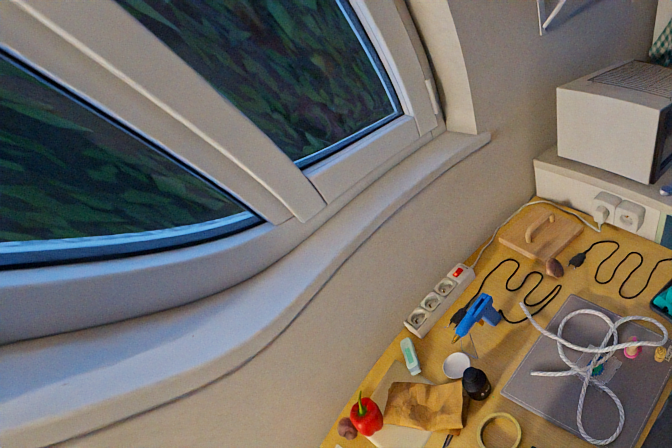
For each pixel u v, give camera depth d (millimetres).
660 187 909
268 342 471
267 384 512
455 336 717
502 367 799
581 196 1001
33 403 391
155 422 436
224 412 477
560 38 724
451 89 624
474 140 709
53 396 395
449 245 873
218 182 442
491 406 756
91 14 371
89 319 436
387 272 715
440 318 852
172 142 414
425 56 576
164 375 410
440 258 867
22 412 386
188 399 442
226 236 481
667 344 831
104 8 373
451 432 713
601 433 730
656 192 897
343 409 724
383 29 498
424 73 590
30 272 420
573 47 782
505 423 741
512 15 586
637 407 758
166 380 408
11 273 417
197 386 427
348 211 595
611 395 758
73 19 368
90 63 385
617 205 928
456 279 860
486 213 940
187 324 451
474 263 923
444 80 610
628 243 990
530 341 832
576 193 1000
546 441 728
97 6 372
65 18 367
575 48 791
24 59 377
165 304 457
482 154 784
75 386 401
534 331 845
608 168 899
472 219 900
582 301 875
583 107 759
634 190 895
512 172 935
